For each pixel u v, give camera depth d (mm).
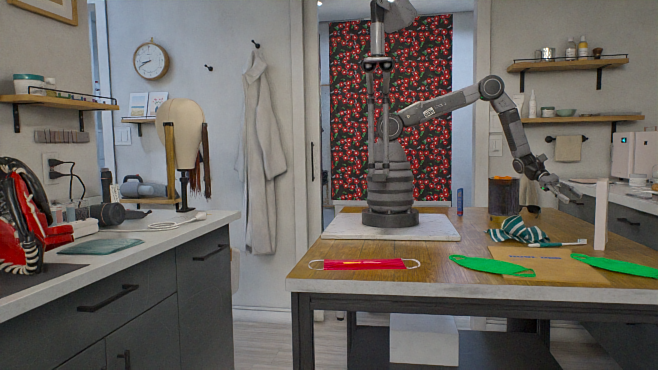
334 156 2672
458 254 1170
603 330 1818
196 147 1735
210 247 1555
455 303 954
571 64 2181
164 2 2704
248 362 2260
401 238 1350
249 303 2780
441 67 2511
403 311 963
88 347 975
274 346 2435
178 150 1700
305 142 2625
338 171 2676
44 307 854
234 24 2633
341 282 968
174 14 2698
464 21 4930
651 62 2237
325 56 5259
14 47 1484
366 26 2566
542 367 1709
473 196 2502
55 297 849
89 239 1259
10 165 912
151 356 1203
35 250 881
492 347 1883
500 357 1794
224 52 2660
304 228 2652
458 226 1559
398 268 1044
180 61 2719
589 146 2327
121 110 2826
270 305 2755
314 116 2632
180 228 1405
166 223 1461
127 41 2774
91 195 1840
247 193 2642
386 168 1312
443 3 4636
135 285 1075
